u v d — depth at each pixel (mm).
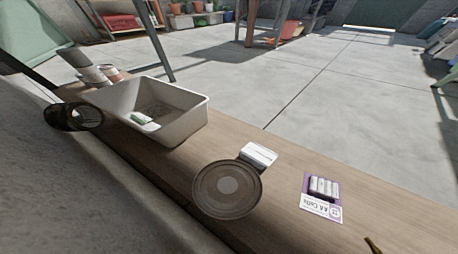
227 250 341
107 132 421
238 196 193
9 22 1093
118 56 1399
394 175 535
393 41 2138
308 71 1235
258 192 200
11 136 195
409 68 1342
